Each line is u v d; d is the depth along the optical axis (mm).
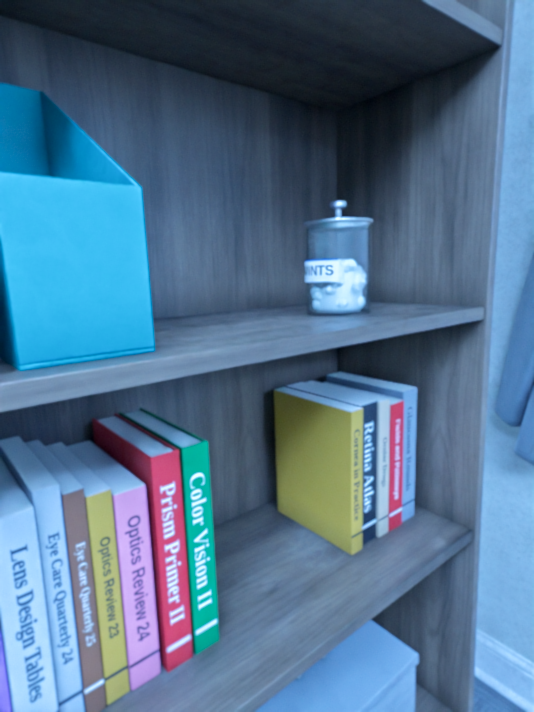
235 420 761
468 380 697
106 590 439
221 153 682
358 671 729
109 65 569
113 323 353
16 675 392
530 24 1085
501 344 1234
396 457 715
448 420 733
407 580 620
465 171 657
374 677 718
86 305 339
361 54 605
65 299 329
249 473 795
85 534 418
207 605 511
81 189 327
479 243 655
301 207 794
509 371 1110
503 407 1136
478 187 646
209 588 509
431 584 806
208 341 424
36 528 387
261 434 801
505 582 1326
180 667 495
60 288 326
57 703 418
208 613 513
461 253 677
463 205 665
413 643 857
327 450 679
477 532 729
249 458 790
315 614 562
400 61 630
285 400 739
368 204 793
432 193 699
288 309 727
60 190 319
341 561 659
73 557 414
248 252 735
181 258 662
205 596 507
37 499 389
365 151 782
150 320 372
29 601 391
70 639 424
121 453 507
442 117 672
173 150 634
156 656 483
